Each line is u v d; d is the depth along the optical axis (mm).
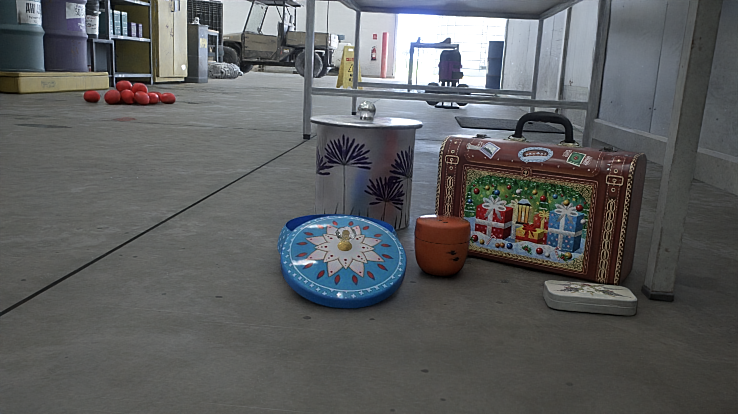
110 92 4039
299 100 5672
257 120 3477
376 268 857
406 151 1218
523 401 615
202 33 8513
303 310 814
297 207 1402
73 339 697
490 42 11173
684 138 867
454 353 712
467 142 1070
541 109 5091
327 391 614
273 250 1069
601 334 787
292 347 706
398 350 712
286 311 808
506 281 971
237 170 1840
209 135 2663
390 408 589
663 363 715
